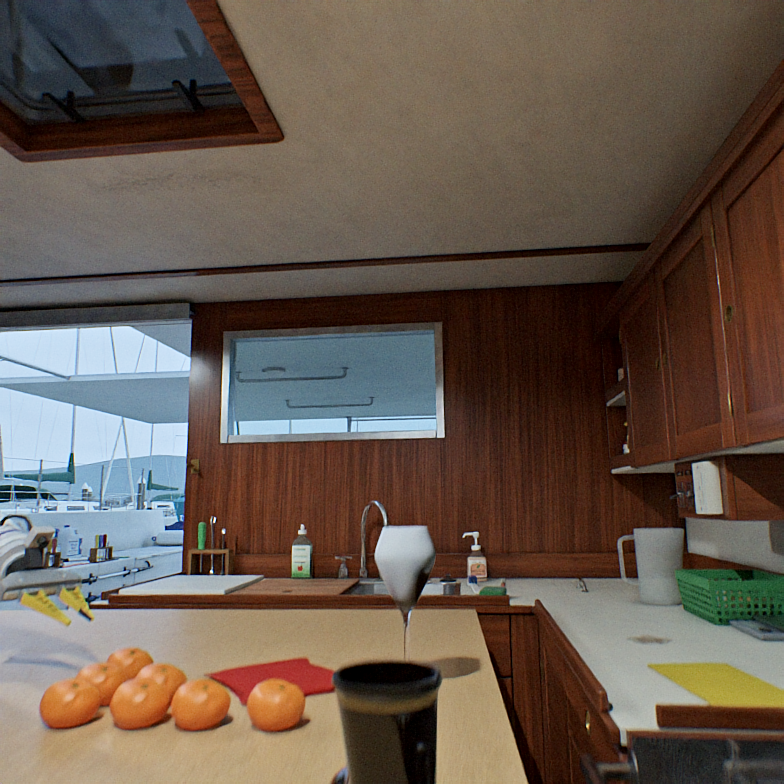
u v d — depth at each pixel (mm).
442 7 1108
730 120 1450
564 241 2117
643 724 799
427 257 2218
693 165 1644
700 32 1175
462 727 748
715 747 751
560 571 2308
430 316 2577
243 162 1601
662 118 1439
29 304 2699
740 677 989
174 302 2699
